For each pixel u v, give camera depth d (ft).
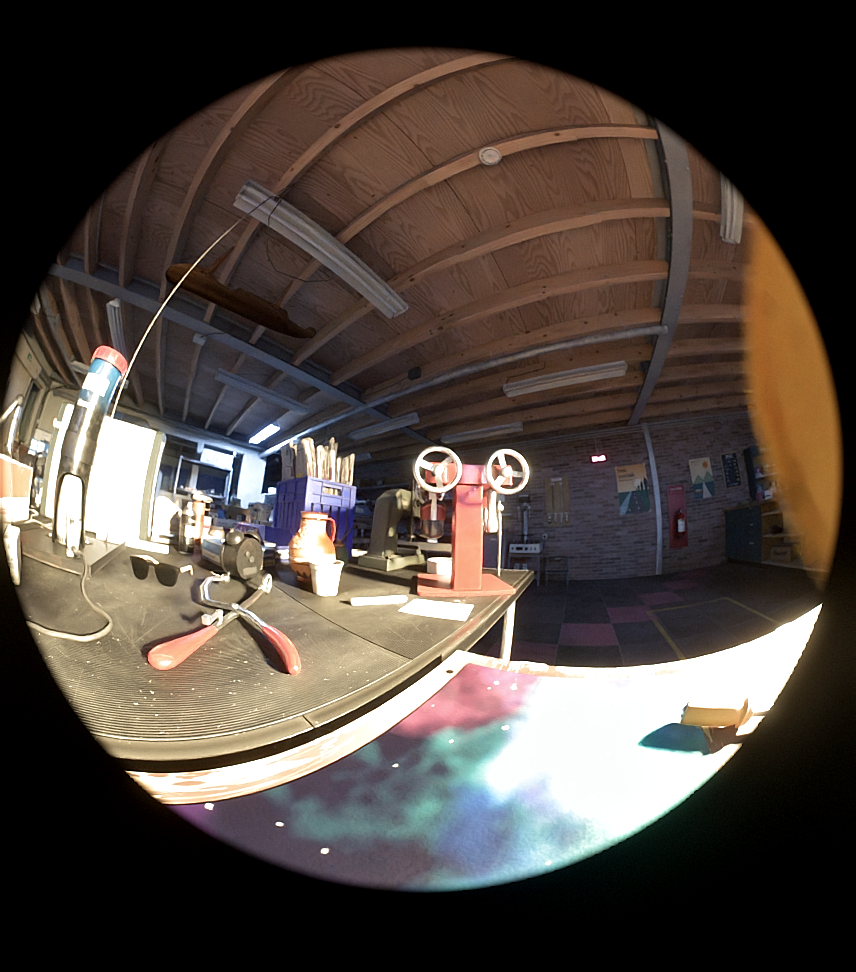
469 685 0.627
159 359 5.905
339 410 12.306
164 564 0.955
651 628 3.753
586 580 10.652
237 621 0.905
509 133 1.245
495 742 0.335
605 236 2.942
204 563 1.772
